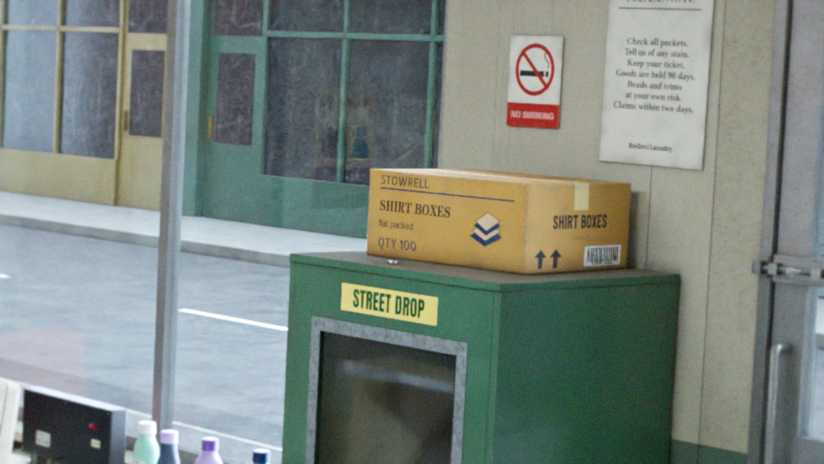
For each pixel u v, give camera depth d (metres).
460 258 4.370
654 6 4.506
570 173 4.702
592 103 4.650
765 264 4.276
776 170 4.274
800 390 4.255
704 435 4.432
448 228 4.390
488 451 4.080
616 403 4.345
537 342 4.142
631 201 4.570
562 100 4.716
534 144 4.782
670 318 4.455
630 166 4.571
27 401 6.046
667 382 4.468
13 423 2.904
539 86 4.760
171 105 5.854
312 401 4.465
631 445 4.395
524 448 4.142
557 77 4.718
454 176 4.383
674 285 4.455
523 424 4.133
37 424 6.010
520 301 4.093
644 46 4.528
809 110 4.227
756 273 4.274
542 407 4.171
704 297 4.426
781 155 4.281
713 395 4.412
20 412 6.450
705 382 4.427
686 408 4.466
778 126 4.267
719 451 4.403
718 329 4.399
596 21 4.637
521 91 4.801
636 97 4.547
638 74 4.542
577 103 4.683
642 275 4.381
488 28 4.885
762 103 4.306
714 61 4.396
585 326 4.247
